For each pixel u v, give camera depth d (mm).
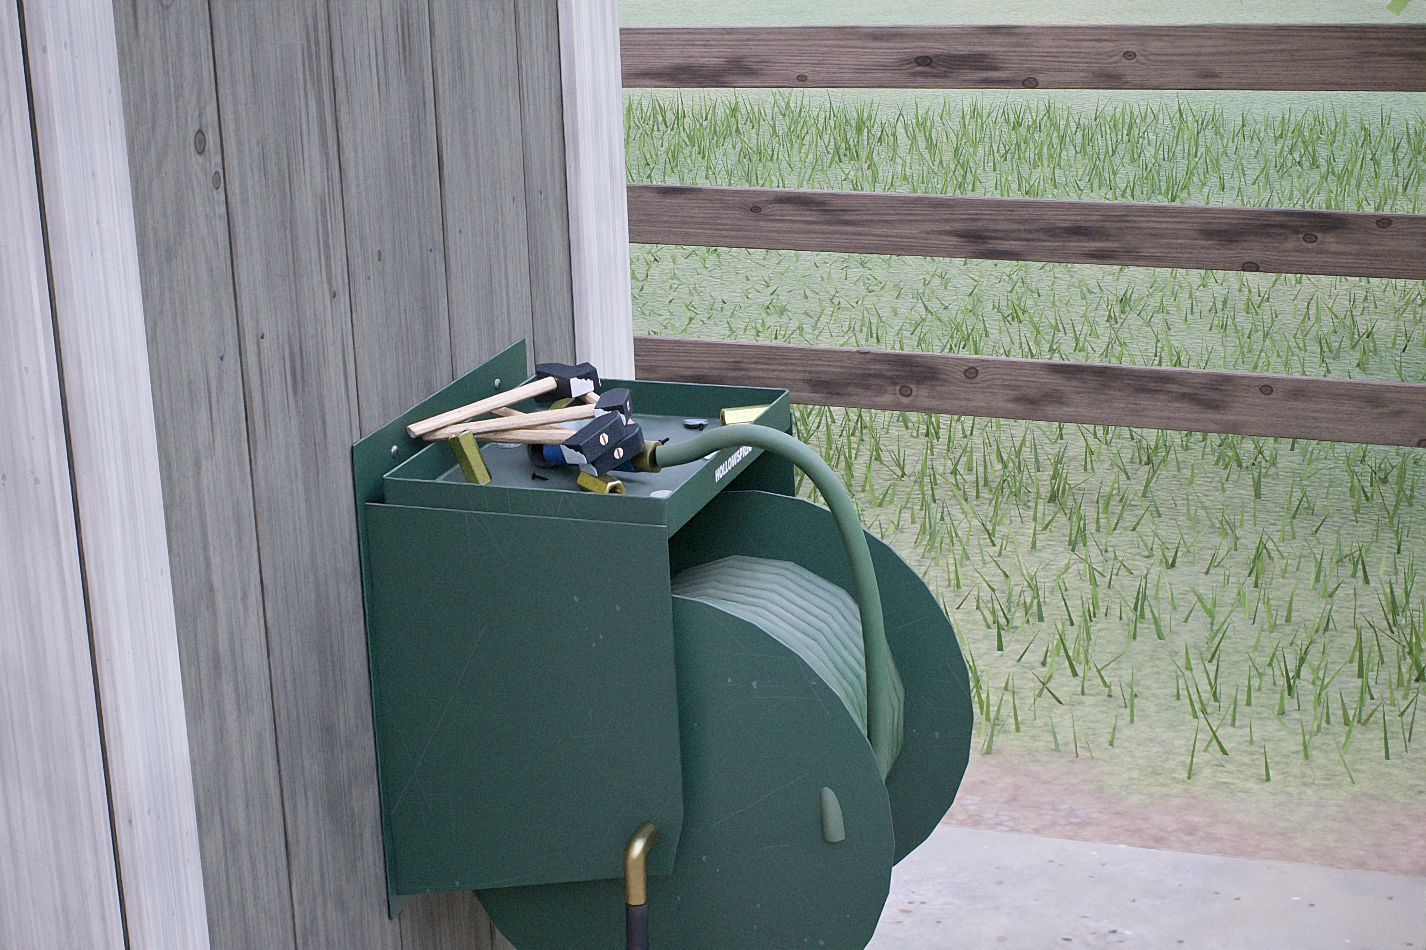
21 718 1993
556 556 2339
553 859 2437
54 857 2024
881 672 2446
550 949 2509
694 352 5881
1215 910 3918
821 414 6529
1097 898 3973
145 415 1988
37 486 1923
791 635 2451
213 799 2168
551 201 2772
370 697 2438
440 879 2486
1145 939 3840
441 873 2484
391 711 2448
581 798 2407
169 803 2060
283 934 2303
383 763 2462
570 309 2843
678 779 2366
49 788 2005
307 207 2255
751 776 2378
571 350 2854
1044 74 5427
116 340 1941
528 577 2355
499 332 2665
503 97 2634
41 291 1879
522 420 2467
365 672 2424
